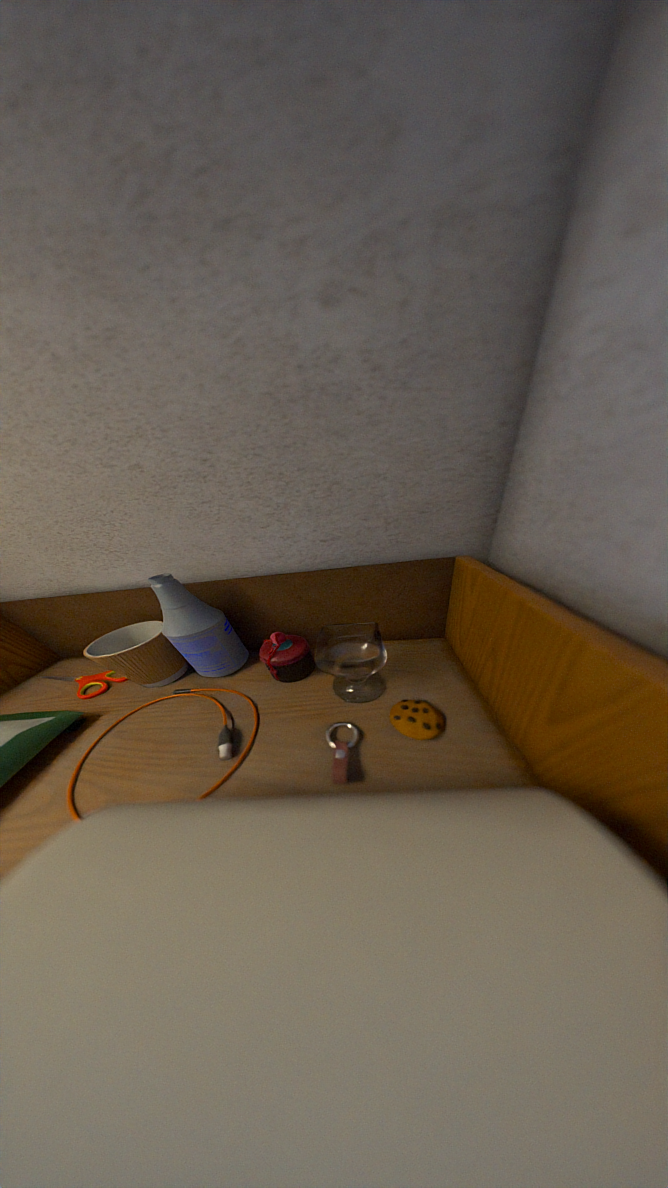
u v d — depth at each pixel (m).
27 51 0.138
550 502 0.209
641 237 0.127
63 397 0.240
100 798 0.238
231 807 0.149
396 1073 0.068
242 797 0.222
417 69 0.135
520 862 0.101
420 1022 0.073
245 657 0.397
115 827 0.139
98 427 0.254
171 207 0.168
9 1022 0.083
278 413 0.237
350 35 0.131
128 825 0.140
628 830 0.130
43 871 0.119
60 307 0.201
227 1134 0.067
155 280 0.189
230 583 0.356
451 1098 0.065
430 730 0.247
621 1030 0.068
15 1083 0.075
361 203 0.162
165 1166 0.066
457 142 0.147
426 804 0.135
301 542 0.323
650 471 0.137
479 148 0.148
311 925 0.091
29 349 0.219
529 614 0.184
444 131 0.145
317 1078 0.069
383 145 0.149
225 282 0.187
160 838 0.129
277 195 0.162
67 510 0.315
